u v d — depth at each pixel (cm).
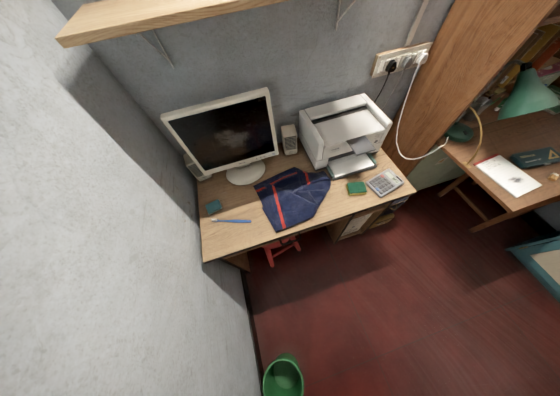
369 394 102.6
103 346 32.4
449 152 90.8
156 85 64.5
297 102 87.0
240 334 95.9
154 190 61.2
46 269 28.1
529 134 92.5
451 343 110.7
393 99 104.0
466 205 153.3
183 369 49.2
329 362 110.7
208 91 71.2
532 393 98.2
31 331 24.6
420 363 107.4
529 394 98.1
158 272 51.3
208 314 70.6
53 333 26.6
